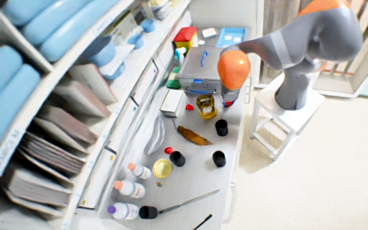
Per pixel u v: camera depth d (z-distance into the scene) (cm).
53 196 27.6
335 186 131.6
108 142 63.8
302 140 163.6
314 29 44.8
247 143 174.7
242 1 119.4
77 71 37.2
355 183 127.4
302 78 92.0
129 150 85.5
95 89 41.1
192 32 115.0
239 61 56.4
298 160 153.7
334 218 117.2
